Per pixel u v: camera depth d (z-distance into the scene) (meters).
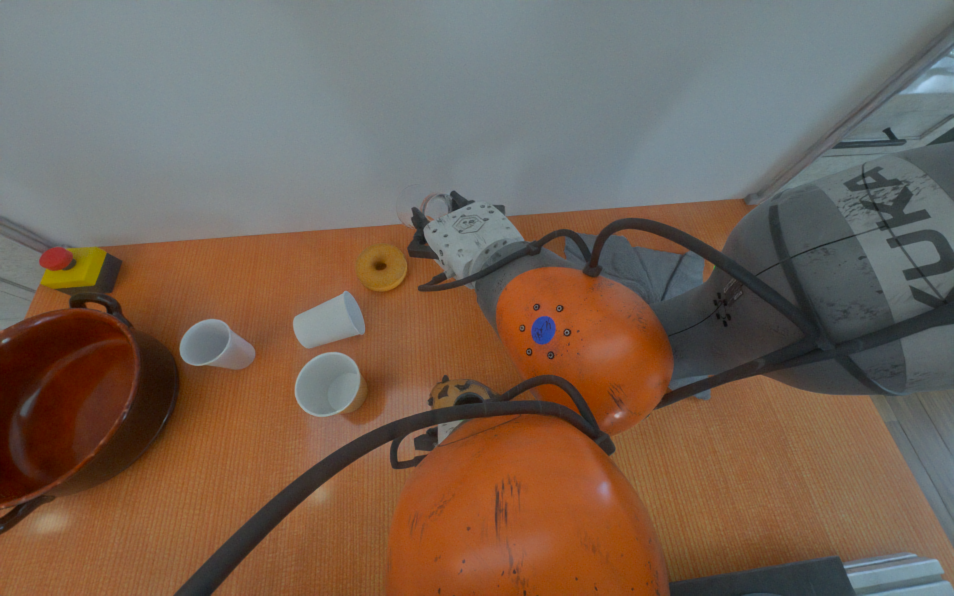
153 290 0.638
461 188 0.638
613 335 0.247
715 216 0.751
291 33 0.380
